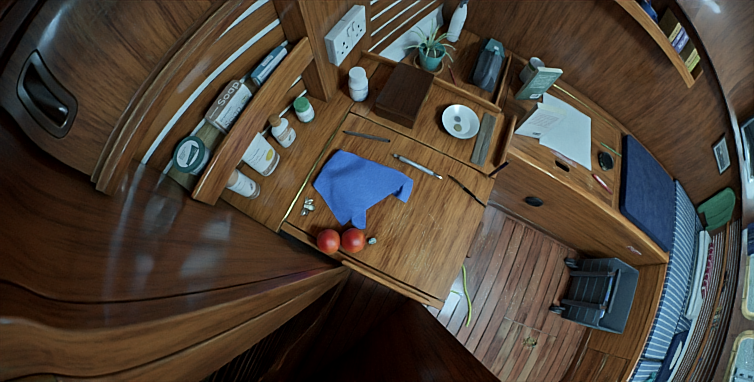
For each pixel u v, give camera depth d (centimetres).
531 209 117.2
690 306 50.2
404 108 61.1
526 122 80.9
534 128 83.2
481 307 123.9
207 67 37.2
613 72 74.6
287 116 68.0
